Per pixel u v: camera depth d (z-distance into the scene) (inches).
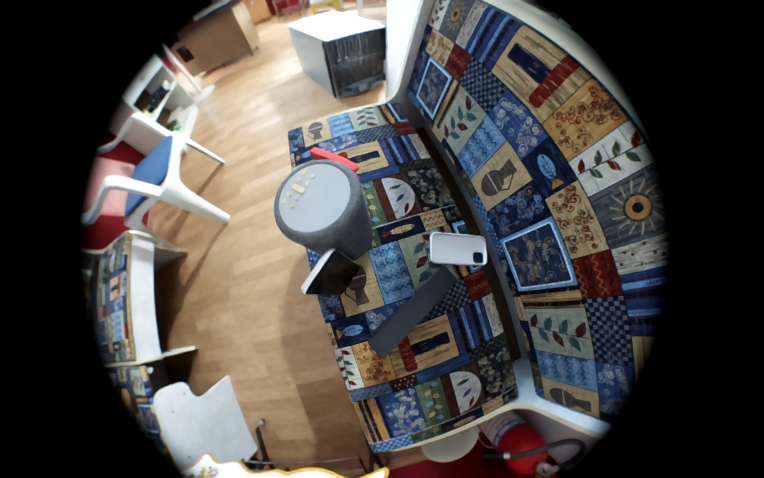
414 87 17.33
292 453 24.76
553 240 9.02
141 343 16.89
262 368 29.26
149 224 36.83
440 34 10.53
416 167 17.54
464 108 12.38
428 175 17.35
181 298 32.62
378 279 15.09
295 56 54.38
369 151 18.11
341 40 29.22
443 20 9.41
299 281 33.04
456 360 13.37
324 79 41.37
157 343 19.88
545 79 5.96
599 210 5.92
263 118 44.31
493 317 14.18
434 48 11.98
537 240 10.19
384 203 16.61
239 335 30.76
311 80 48.01
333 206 8.36
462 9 7.48
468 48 9.14
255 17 72.80
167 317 31.50
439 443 19.11
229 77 55.01
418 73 15.64
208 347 30.05
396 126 19.06
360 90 43.28
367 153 18.05
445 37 10.29
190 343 30.15
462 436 18.61
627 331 4.79
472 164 14.05
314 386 28.52
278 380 28.74
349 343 14.08
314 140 18.93
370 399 12.94
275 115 44.22
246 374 28.89
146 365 23.48
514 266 12.68
